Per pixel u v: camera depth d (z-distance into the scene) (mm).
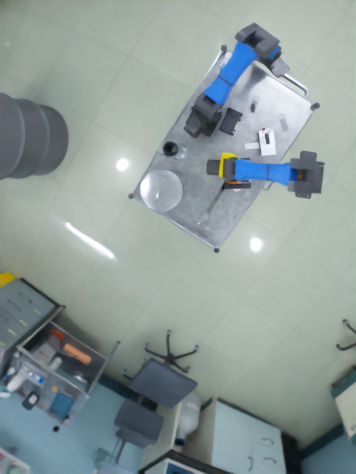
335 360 2183
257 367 2320
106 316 2415
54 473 1506
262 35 597
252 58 600
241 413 2363
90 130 1979
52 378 1778
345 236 1888
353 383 1975
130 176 2029
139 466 1903
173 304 2264
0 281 2311
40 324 2204
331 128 1704
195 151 1083
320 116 1696
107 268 2272
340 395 2012
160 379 1910
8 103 1392
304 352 2206
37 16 1767
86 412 2135
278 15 1538
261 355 2277
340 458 2069
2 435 1534
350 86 1595
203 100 726
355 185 1778
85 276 2333
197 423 2223
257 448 2028
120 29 1728
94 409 2208
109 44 1772
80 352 2226
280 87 959
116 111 1911
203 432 2148
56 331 2216
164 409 2377
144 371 1912
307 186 663
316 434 2484
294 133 1000
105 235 2193
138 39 1735
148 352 2324
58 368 2384
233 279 2121
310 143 1760
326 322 2097
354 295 1996
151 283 2243
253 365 2319
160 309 2298
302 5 1485
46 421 1847
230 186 1002
